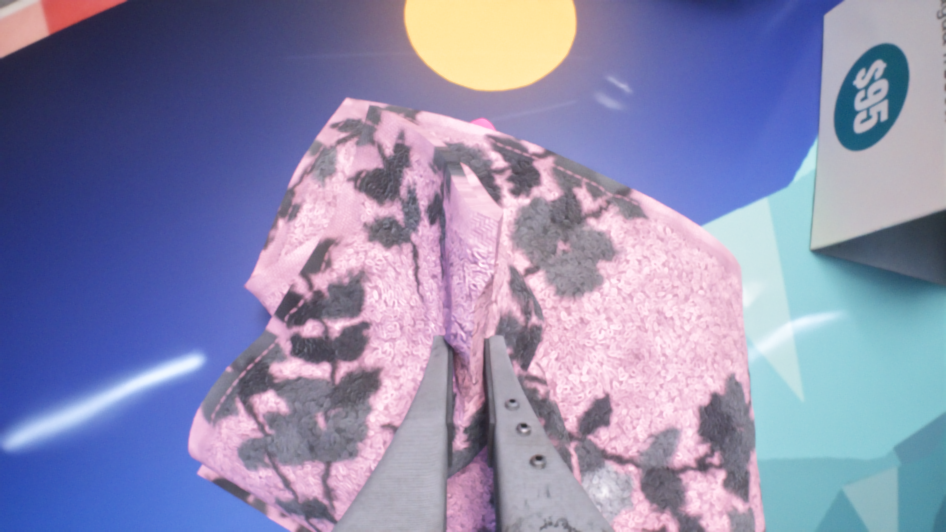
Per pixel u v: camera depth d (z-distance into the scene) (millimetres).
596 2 259
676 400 195
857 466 223
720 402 199
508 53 252
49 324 219
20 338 218
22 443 210
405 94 246
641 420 194
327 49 249
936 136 190
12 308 220
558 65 252
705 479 194
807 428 225
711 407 197
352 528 108
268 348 182
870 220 211
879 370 231
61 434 211
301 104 243
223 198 233
